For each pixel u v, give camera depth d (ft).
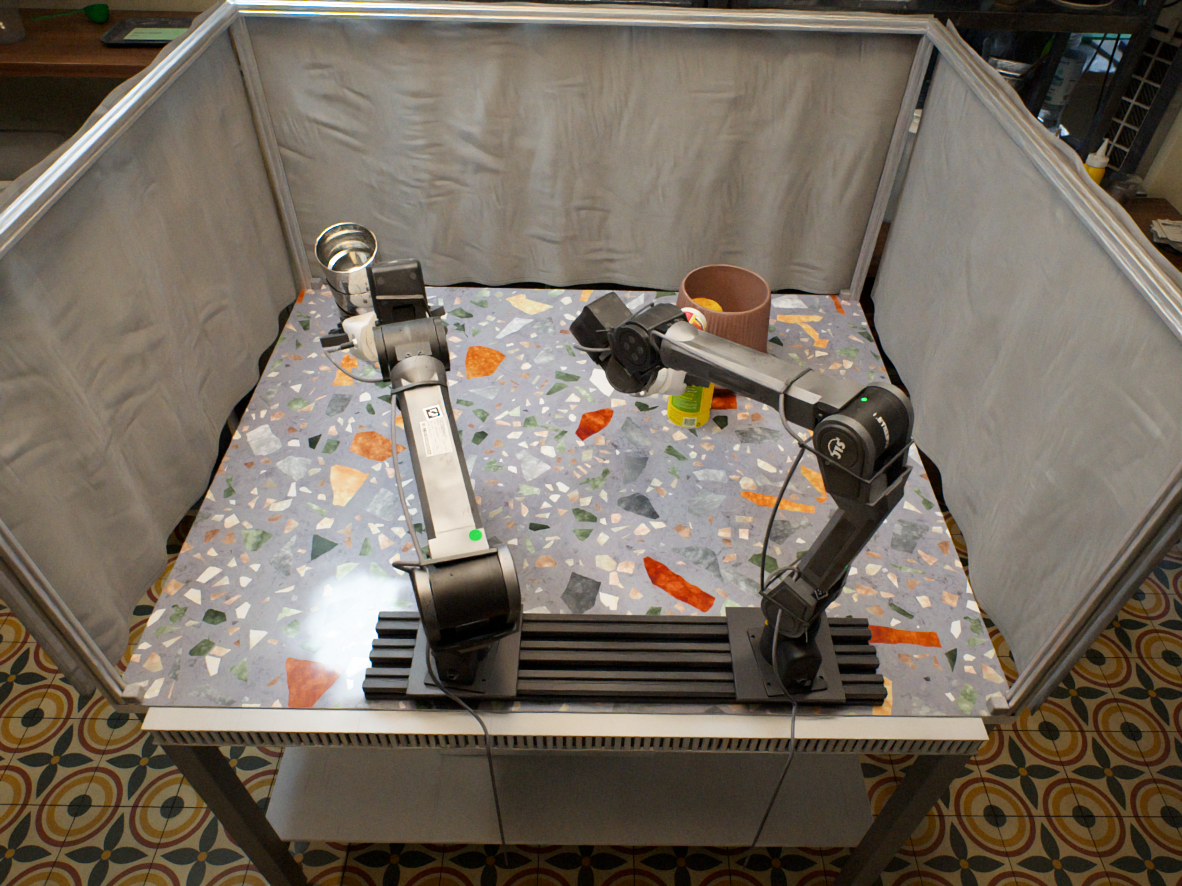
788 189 5.179
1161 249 6.137
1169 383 2.704
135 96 3.420
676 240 5.417
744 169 5.117
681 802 5.137
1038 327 3.457
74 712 6.260
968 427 4.118
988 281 3.880
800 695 3.377
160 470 3.903
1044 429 3.374
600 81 4.739
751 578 3.943
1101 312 3.021
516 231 5.425
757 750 3.473
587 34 4.542
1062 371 3.273
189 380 4.115
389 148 5.019
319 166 5.061
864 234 5.420
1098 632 3.024
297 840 4.929
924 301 4.700
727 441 4.619
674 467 4.463
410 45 4.564
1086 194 3.020
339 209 5.281
